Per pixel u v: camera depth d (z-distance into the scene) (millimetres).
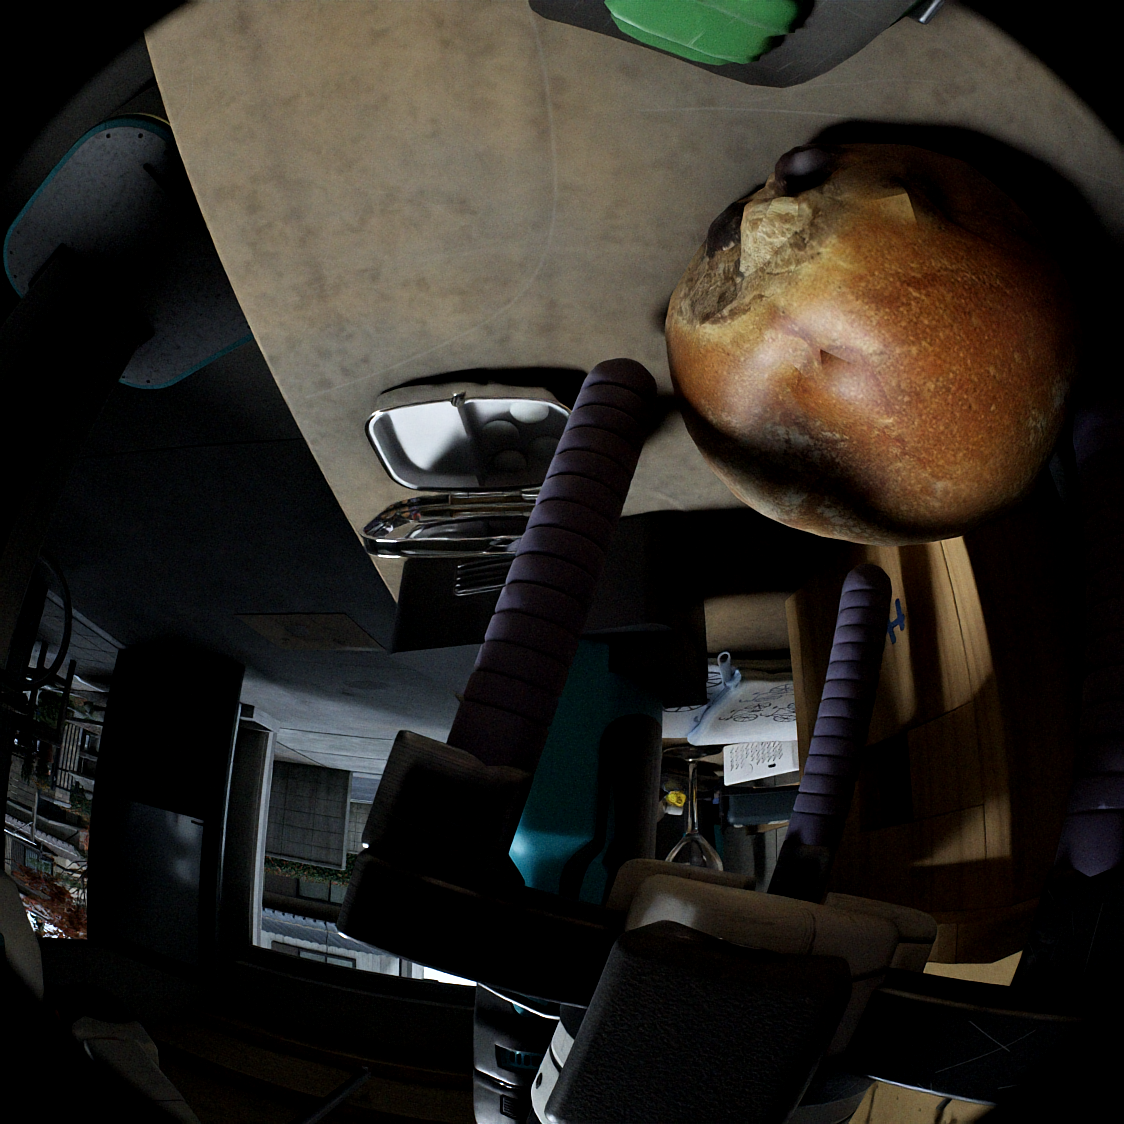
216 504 1784
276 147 99
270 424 1451
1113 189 82
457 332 154
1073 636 162
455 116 98
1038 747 140
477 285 140
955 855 147
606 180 113
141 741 3003
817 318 94
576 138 104
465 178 113
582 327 153
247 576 2246
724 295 109
